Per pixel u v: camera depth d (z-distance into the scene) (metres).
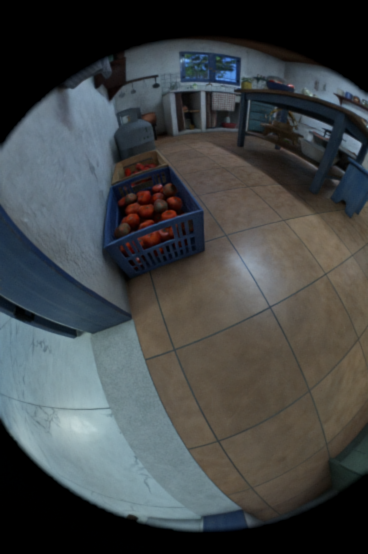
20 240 0.085
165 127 1.719
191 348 0.419
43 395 0.265
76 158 0.228
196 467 0.228
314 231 0.632
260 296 0.487
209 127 1.607
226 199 0.716
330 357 0.380
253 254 0.560
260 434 0.288
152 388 0.360
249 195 0.740
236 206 0.689
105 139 0.529
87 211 0.316
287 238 0.601
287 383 0.360
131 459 0.222
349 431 0.203
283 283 0.506
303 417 0.297
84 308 0.284
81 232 0.271
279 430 0.287
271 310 0.465
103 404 0.319
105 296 0.326
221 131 1.751
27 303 0.160
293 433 0.273
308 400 0.324
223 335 0.435
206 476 0.205
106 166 0.545
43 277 0.154
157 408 0.332
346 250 0.588
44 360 0.348
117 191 0.548
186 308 0.472
